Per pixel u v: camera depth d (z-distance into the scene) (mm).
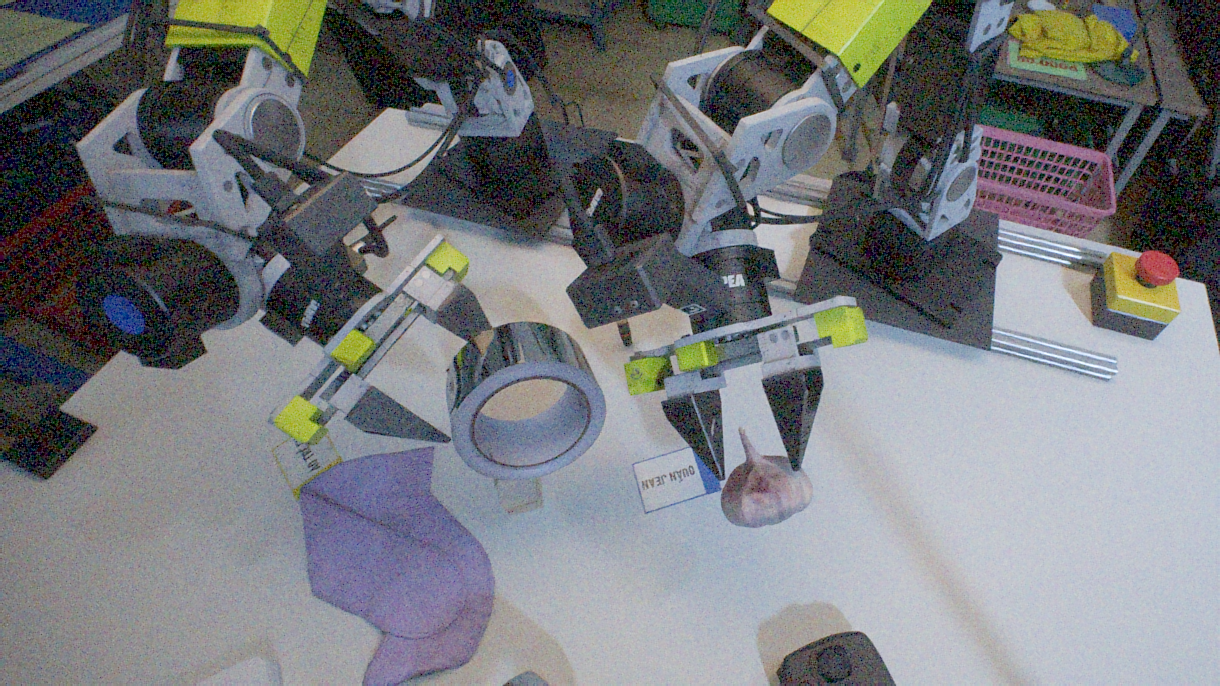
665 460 518
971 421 543
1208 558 464
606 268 263
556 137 756
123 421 532
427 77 548
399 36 482
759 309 364
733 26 2366
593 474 510
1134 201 1880
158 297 270
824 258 628
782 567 464
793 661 392
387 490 495
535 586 453
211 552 460
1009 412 548
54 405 1391
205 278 296
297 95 343
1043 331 605
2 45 1047
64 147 1651
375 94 2113
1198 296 636
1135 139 2091
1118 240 1768
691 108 333
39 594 435
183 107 292
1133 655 421
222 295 305
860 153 2002
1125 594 448
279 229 255
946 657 423
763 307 367
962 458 520
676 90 343
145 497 487
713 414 385
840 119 2122
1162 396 558
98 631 421
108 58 2479
